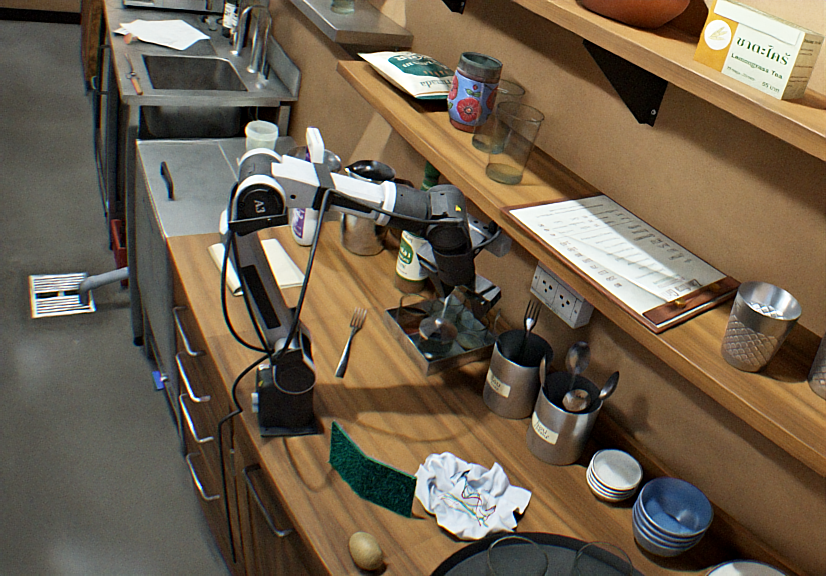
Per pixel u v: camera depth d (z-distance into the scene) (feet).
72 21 11.501
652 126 3.306
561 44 3.733
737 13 2.408
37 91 8.555
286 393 2.528
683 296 2.652
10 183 6.303
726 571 2.533
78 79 9.610
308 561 2.251
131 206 4.979
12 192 6.186
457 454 2.899
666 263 2.917
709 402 3.055
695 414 3.103
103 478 3.761
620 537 2.717
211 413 3.119
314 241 2.198
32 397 3.985
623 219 3.218
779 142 2.888
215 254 3.487
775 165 2.896
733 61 2.421
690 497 2.836
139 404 4.702
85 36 9.691
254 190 2.152
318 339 3.276
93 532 3.254
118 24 5.901
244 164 2.304
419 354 3.400
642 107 3.247
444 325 3.525
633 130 3.393
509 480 2.856
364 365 3.243
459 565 2.257
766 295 2.465
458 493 2.567
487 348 3.692
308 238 4.029
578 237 2.882
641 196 3.350
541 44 3.836
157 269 4.191
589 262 2.701
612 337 3.448
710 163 3.104
